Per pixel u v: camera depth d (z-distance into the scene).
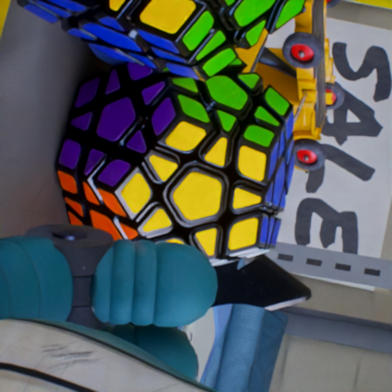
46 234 0.181
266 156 0.354
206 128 0.348
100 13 0.256
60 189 0.381
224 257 0.374
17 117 0.339
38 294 0.170
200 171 0.351
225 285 0.392
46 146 0.364
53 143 0.369
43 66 0.352
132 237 0.359
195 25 0.253
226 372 1.478
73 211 0.383
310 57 0.478
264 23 0.280
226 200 0.357
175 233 0.362
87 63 0.387
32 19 0.339
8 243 0.172
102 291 0.178
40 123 0.357
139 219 0.354
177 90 0.354
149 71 0.359
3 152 0.334
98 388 0.104
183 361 0.190
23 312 0.169
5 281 0.167
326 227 1.886
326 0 0.505
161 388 0.105
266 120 0.364
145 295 0.178
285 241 1.878
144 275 0.178
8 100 0.332
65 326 0.115
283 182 0.384
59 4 0.261
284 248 1.518
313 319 1.835
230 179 0.357
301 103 0.494
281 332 1.792
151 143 0.349
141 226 0.353
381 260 1.488
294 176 1.915
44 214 0.371
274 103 0.373
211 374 1.468
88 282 0.178
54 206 0.378
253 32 0.279
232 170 0.359
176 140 0.347
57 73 0.364
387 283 1.476
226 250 0.360
